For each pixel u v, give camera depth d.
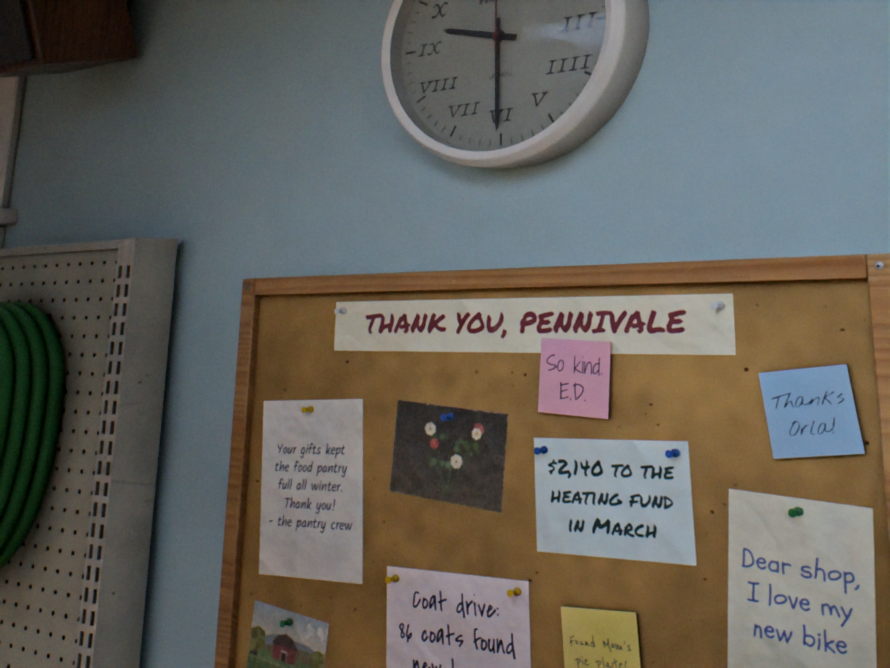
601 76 1.101
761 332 0.980
